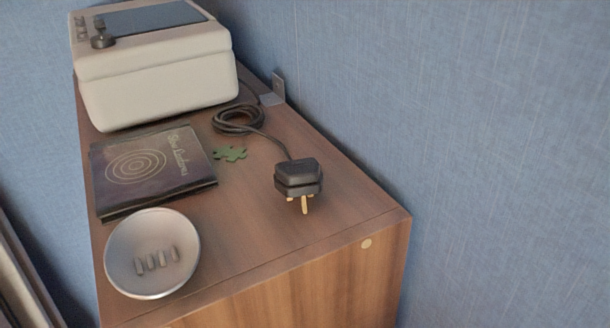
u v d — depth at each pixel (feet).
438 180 1.222
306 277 1.188
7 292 2.698
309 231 1.256
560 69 0.781
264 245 1.216
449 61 1.036
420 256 1.438
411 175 1.340
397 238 1.314
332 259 1.203
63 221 3.045
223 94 1.907
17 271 2.689
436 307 1.444
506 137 0.948
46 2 2.308
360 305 1.425
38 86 2.508
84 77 1.586
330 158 1.574
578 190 0.824
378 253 1.306
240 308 1.117
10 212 2.821
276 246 1.210
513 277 1.062
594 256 0.836
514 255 1.036
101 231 1.296
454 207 1.193
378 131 1.438
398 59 1.217
